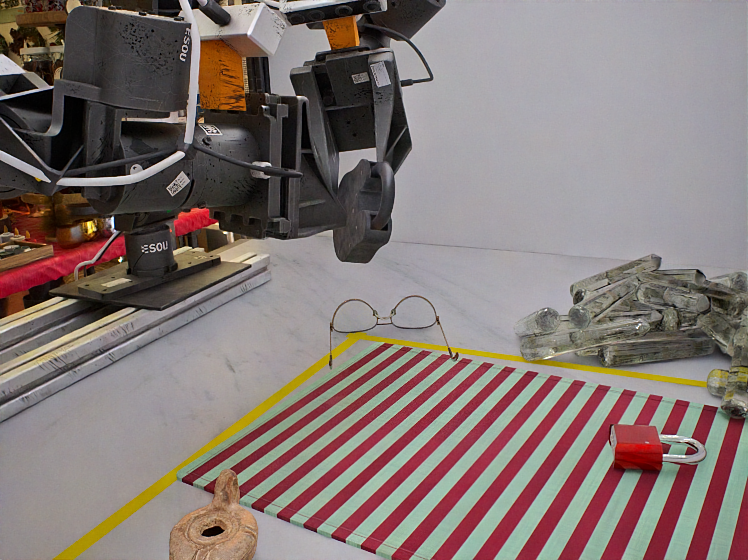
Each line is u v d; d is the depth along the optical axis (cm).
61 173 41.6
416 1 67.2
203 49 49.0
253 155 49.8
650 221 113.1
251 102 50.9
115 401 75.8
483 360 81.9
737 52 101.2
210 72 48.9
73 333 83.9
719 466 58.7
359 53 63.7
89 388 79.0
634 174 112.1
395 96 65.8
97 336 82.8
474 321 93.5
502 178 121.3
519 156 119.0
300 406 72.3
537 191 119.4
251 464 62.4
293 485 59.1
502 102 117.7
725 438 62.8
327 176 65.6
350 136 70.2
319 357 84.7
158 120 91.1
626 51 107.5
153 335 91.2
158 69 42.0
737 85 102.4
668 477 57.7
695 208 109.7
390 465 61.4
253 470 61.5
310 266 120.4
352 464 61.8
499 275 111.5
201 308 99.4
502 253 123.0
